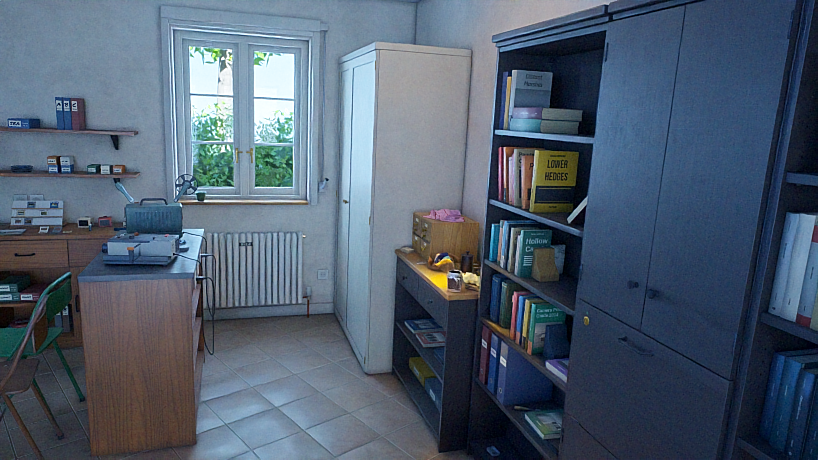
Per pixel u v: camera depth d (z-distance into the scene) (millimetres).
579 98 2363
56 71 3879
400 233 3579
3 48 3763
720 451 1363
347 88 4167
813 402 1216
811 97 1186
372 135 3411
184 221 4328
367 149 3577
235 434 2964
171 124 4115
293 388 3481
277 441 2916
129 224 3182
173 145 4194
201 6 4057
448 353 2778
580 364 1891
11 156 3905
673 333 1488
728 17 1309
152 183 4206
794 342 1326
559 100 2508
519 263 2373
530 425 2296
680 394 1467
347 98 4172
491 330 2652
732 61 1301
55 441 2825
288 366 3777
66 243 3708
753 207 1253
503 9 3072
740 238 1287
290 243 4605
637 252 1616
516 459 2725
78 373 3540
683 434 1459
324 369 3759
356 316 3972
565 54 2444
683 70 1442
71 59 3890
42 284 3949
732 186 1305
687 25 1427
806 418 1221
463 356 2806
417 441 2977
